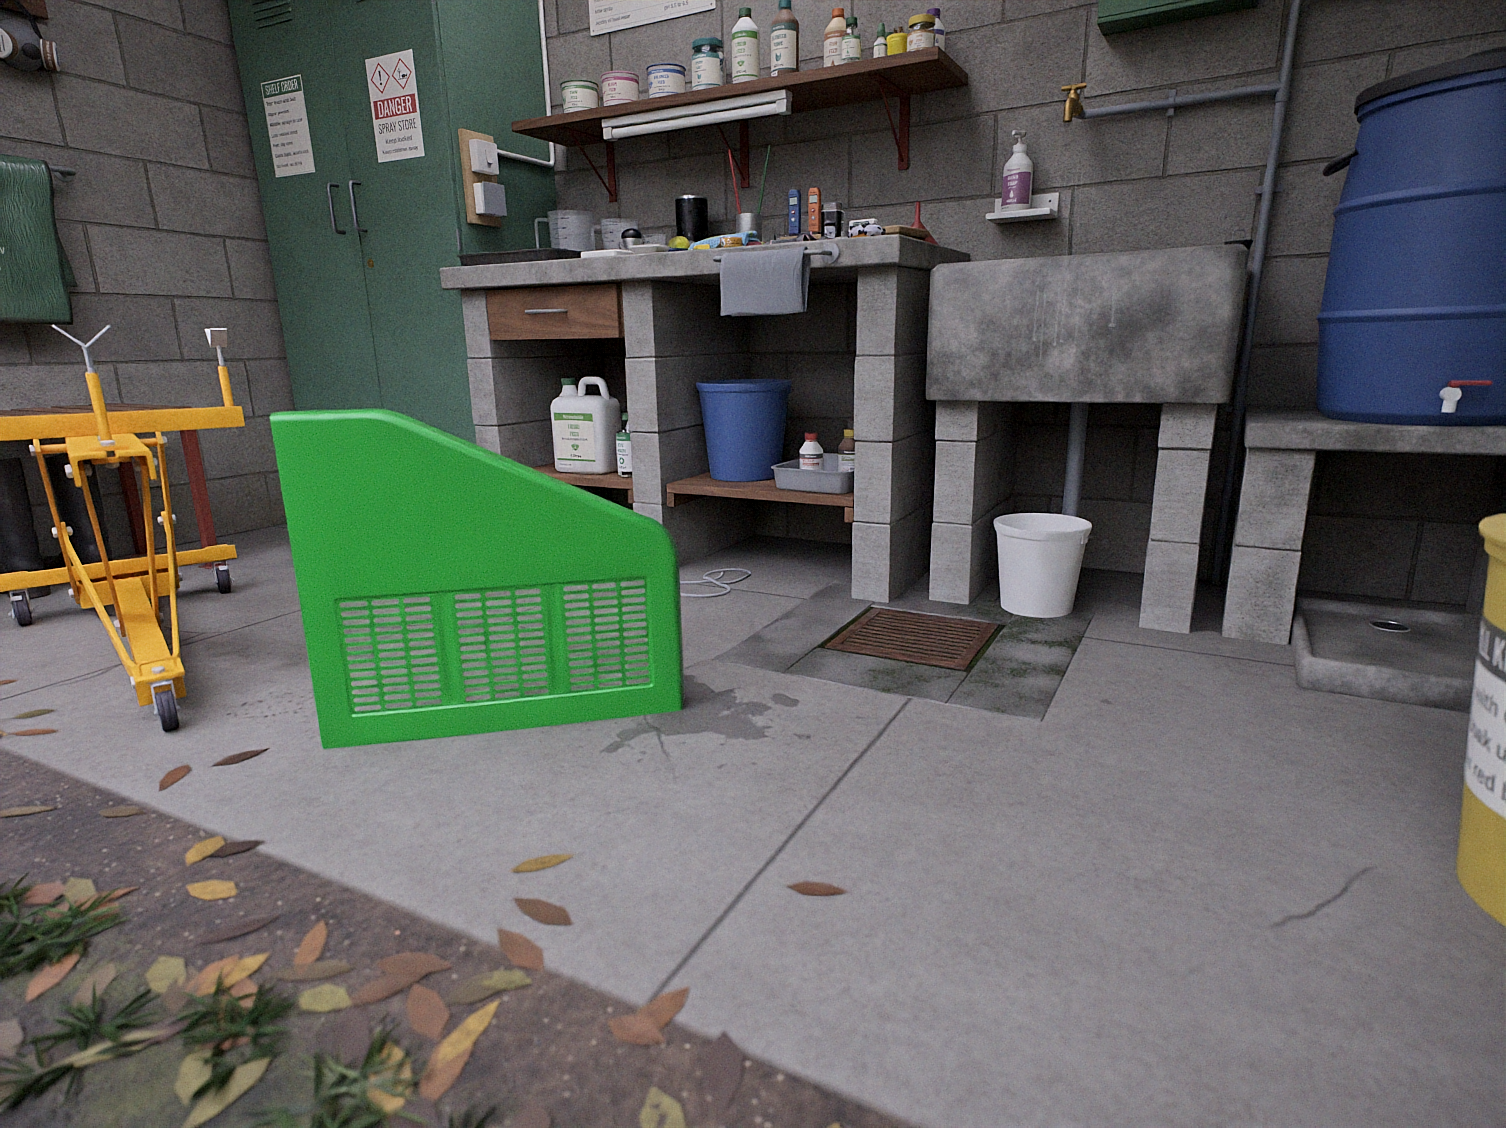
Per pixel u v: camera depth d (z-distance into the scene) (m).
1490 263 1.513
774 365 2.745
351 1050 0.829
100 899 1.066
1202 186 2.101
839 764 1.350
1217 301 1.694
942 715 1.515
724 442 2.388
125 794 1.315
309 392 3.128
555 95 2.900
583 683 1.502
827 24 2.429
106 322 2.690
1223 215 2.094
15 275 2.404
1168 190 2.135
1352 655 1.669
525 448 2.754
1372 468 2.071
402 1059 0.814
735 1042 0.827
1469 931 0.969
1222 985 0.891
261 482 3.160
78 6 2.562
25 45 2.396
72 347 2.620
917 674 1.693
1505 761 0.953
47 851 1.175
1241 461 2.121
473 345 2.607
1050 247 2.287
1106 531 2.384
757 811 1.221
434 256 2.694
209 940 0.987
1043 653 1.791
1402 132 1.574
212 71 2.887
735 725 1.492
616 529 1.446
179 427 1.851
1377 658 1.652
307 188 2.889
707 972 0.917
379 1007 0.882
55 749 1.468
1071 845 1.130
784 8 2.259
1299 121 1.989
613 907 1.024
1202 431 1.795
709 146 2.679
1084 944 0.950
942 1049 0.815
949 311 1.938
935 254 2.111
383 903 1.043
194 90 2.845
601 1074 0.795
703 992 0.889
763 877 1.073
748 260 1.982
